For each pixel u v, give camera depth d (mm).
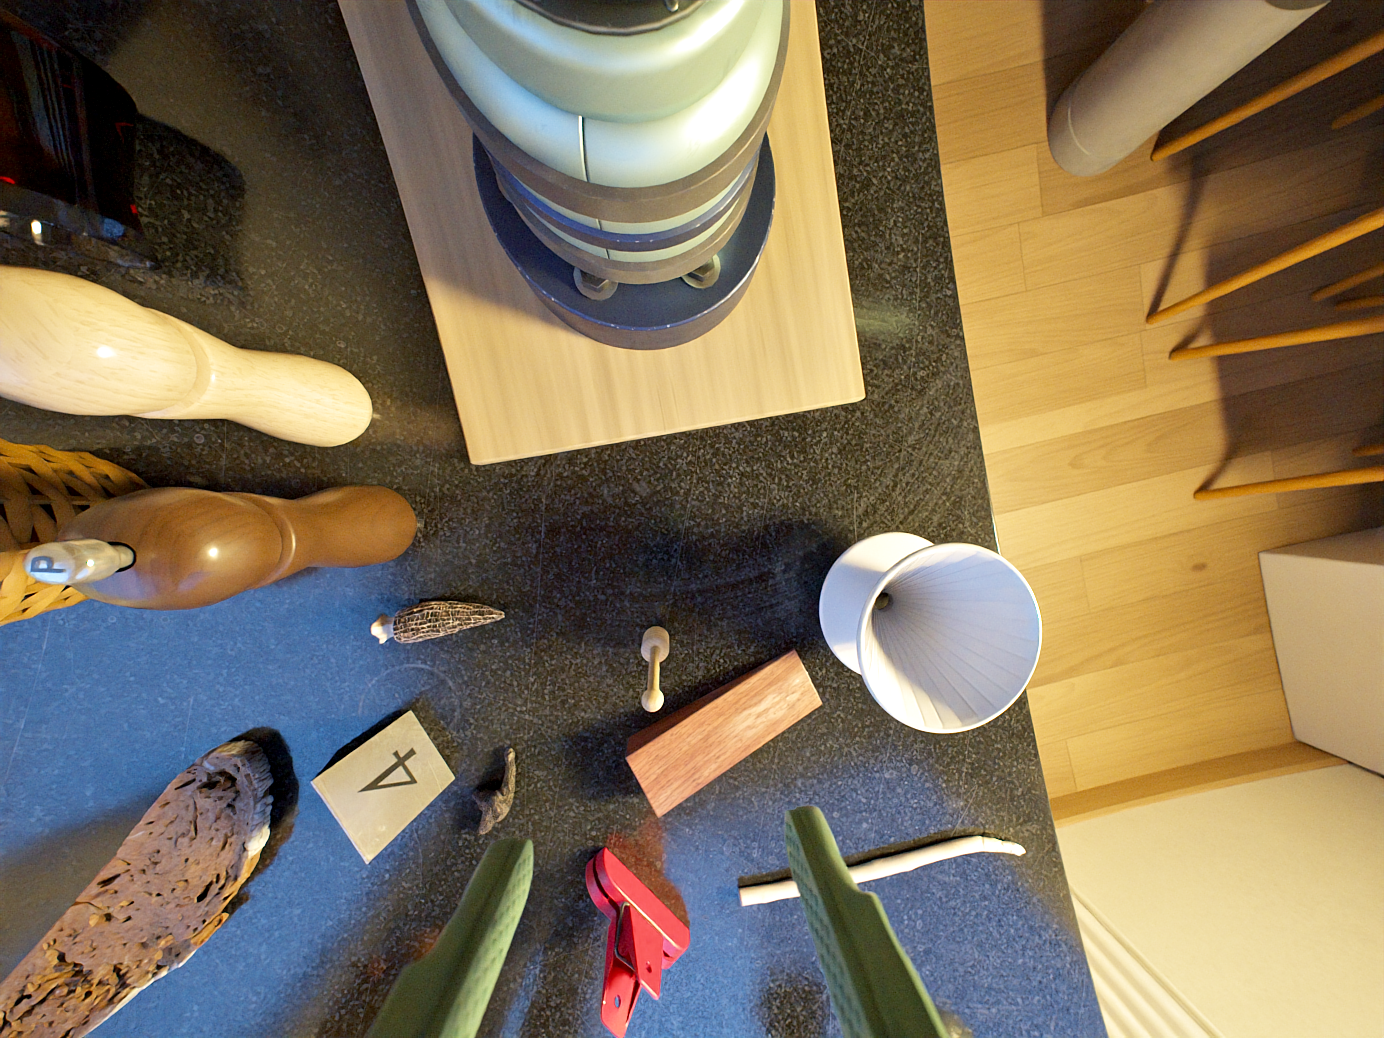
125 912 324
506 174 213
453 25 164
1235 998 888
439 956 107
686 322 292
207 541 202
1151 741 1313
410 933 361
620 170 180
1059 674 1268
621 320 286
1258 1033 850
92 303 196
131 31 305
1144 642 1290
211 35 309
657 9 143
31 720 323
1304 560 1229
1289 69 1212
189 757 334
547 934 374
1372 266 1173
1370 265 1277
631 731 370
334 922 354
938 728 282
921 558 278
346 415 307
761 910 395
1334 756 1304
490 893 123
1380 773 1262
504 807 348
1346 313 1281
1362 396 1305
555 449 331
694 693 375
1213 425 1266
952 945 419
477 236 315
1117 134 1063
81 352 191
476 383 321
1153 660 1297
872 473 380
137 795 333
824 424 372
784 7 190
